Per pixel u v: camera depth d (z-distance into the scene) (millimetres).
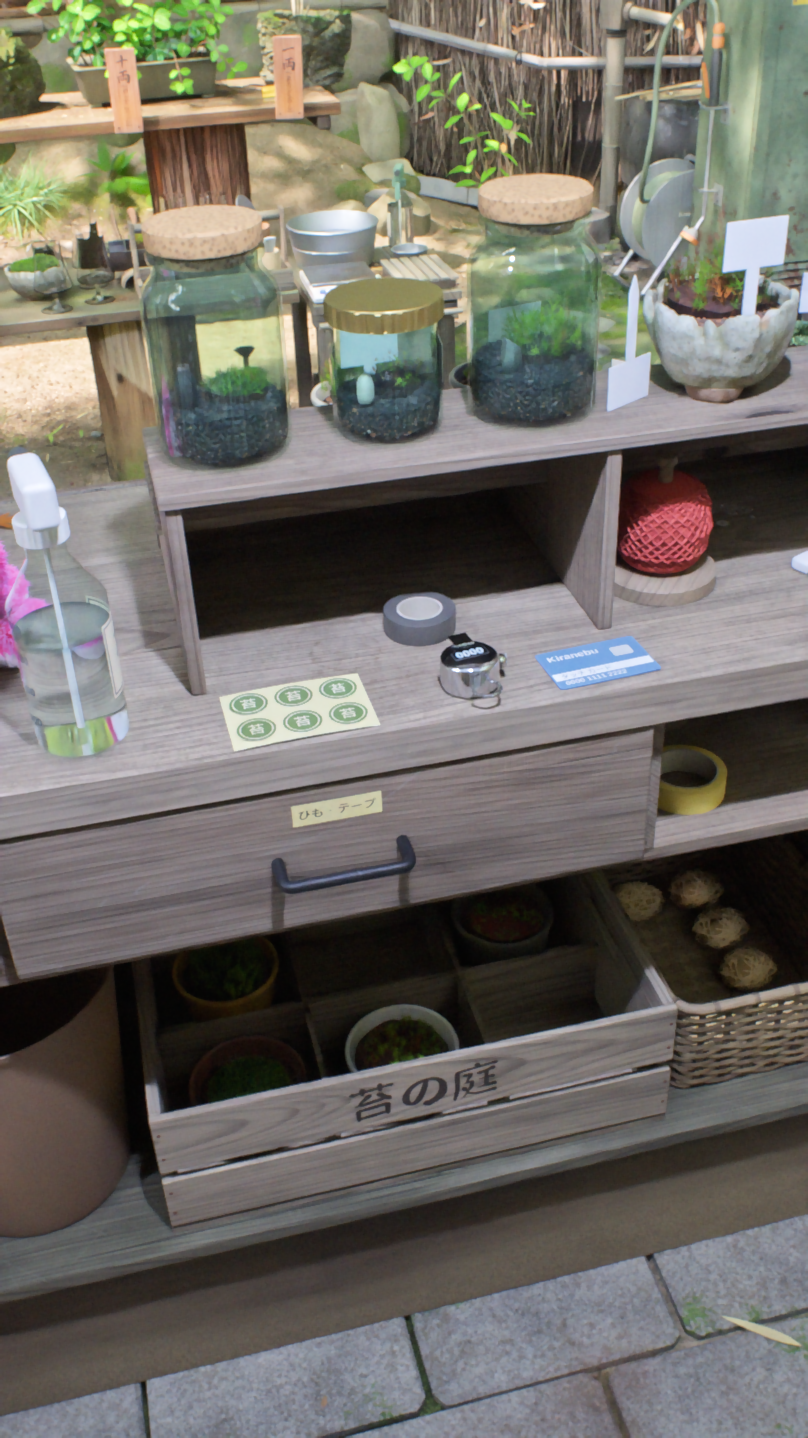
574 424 1006
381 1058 1355
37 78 4221
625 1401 1393
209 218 897
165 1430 1386
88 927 1012
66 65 5123
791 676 1041
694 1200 1496
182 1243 1290
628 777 1062
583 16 5196
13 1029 1401
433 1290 1468
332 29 4345
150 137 4320
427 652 1064
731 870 1698
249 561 1209
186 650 999
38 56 5159
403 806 1022
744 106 3895
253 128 5363
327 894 1052
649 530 1085
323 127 4212
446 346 3285
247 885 1027
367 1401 1404
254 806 988
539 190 928
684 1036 1366
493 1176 1341
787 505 1263
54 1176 1255
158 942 1037
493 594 1140
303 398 3667
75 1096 1217
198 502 933
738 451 1181
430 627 1063
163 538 1083
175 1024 1516
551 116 5424
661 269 4533
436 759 1001
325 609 1129
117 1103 1300
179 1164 1242
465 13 5310
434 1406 1417
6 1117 1180
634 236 4684
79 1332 1357
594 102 5379
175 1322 1386
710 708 1039
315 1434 1379
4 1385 1375
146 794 954
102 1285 1324
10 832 944
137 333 3159
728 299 998
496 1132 1330
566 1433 1368
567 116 5401
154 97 4274
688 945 1598
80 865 979
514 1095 1413
